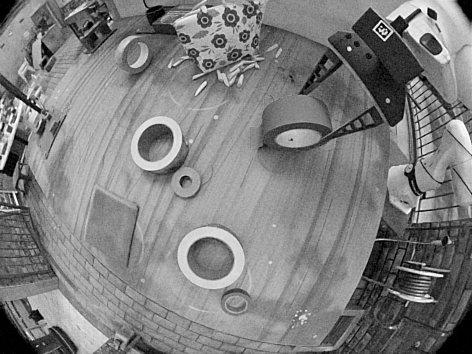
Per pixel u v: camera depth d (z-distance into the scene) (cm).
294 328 24.3
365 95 38.5
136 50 43.1
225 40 31.8
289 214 31.0
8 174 92.8
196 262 27.9
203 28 27.7
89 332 74.9
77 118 37.0
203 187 32.2
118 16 51.8
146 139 32.1
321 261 28.4
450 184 118.6
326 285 27.0
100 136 35.2
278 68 39.7
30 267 60.6
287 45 42.5
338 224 30.2
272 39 43.1
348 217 30.5
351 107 37.2
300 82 38.6
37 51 156.1
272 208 31.3
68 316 75.7
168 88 38.1
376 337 46.9
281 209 31.2
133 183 32.3
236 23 29.2
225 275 24.2
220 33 29.9
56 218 111.0
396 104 13.4
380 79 13.7
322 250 29.0
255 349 86.7
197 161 33.5
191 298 26.6
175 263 28.5
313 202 31.5
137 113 36.5
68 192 31.4
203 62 36.1
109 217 29.8
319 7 31.3
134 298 97.8
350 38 14.0
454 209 107.3
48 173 32.6
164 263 28.4
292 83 38.4
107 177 32.6
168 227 30.3
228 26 29.1
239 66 39.0
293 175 32.8
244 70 38.6
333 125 35.7
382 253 102.6
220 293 27.1
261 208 31.3
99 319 85.2
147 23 46.4
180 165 32.6
